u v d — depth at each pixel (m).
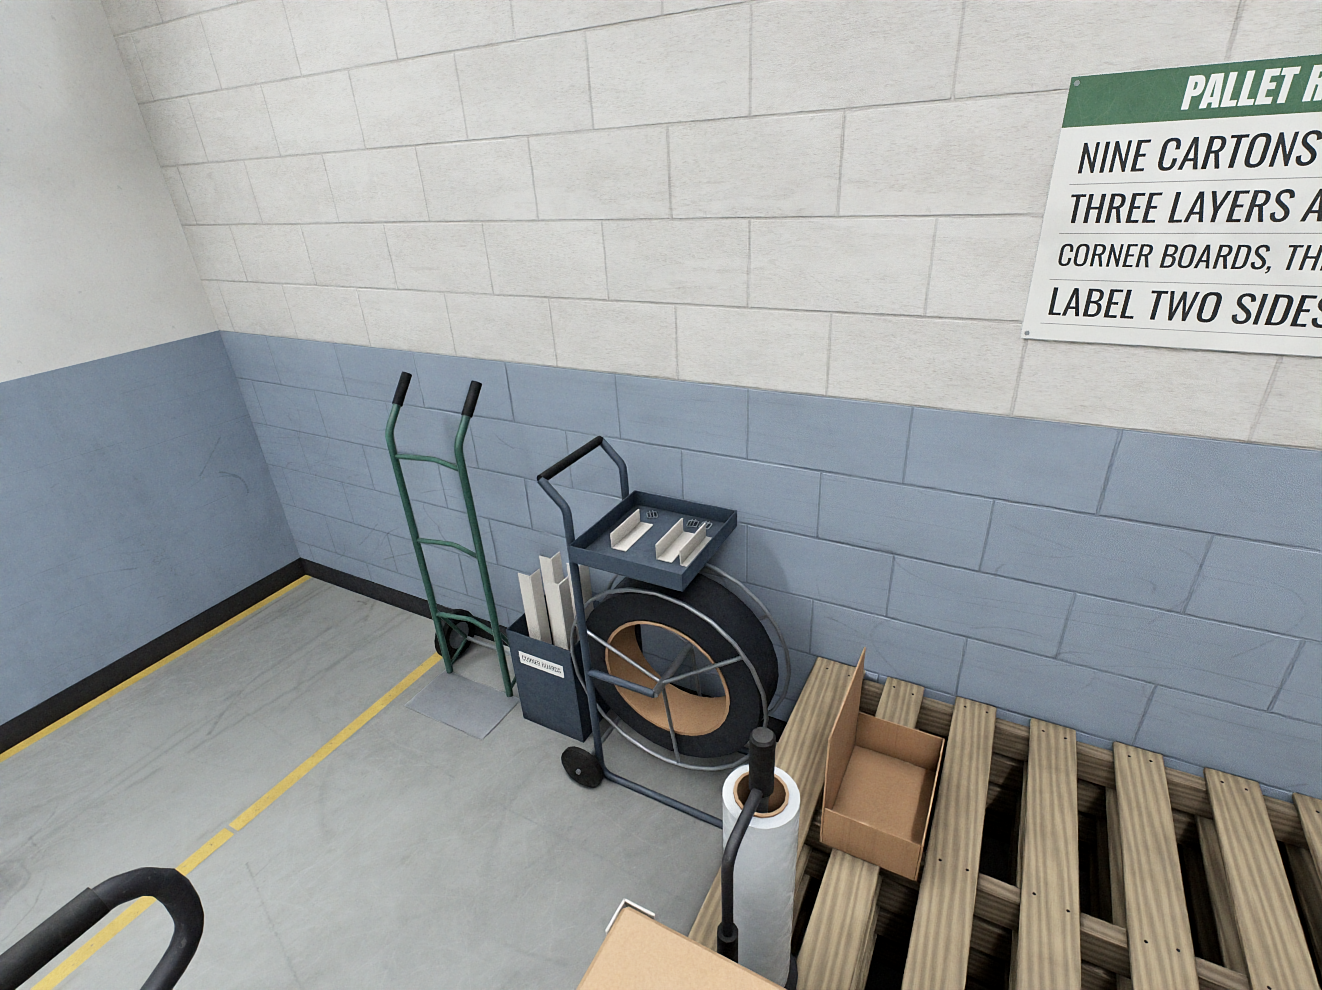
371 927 1.750
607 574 2.270
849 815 1.488
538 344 1.983
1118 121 1.152
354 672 2.645
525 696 2.310
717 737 1.889
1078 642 1.588
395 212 2.028
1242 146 1.093
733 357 1.698
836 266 1.483
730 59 1.406
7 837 2.056
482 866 1.885
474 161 1.815
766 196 1.490
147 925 1.788
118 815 2.106
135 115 2.385
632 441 1.971
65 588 2.449
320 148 2.061
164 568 2.734
